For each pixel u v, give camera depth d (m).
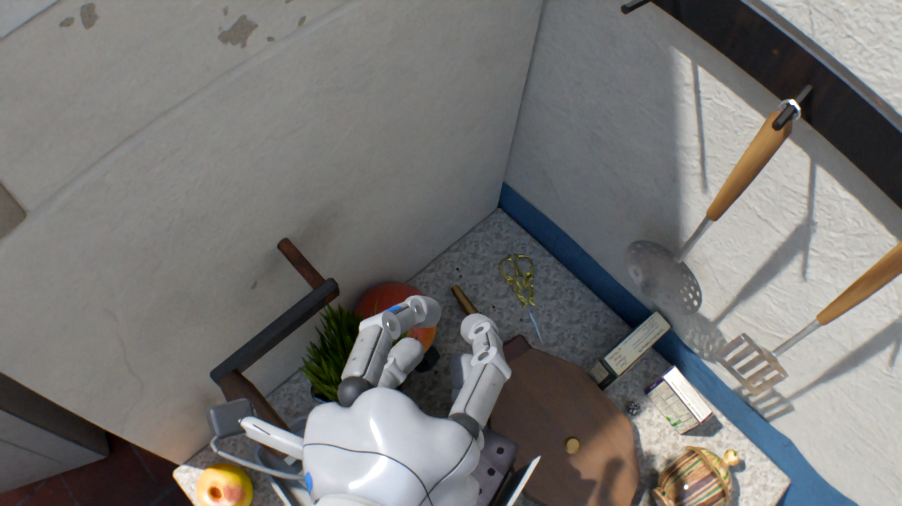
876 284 0.426
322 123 0.503
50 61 0.272
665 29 0.540
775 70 0.452
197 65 0.359
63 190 0.340
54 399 0.457
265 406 0.502
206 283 0.533
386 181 0.657
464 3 0.527
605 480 0.763
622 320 0.911
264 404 0.504
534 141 0.816
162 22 0.315
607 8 0.577
